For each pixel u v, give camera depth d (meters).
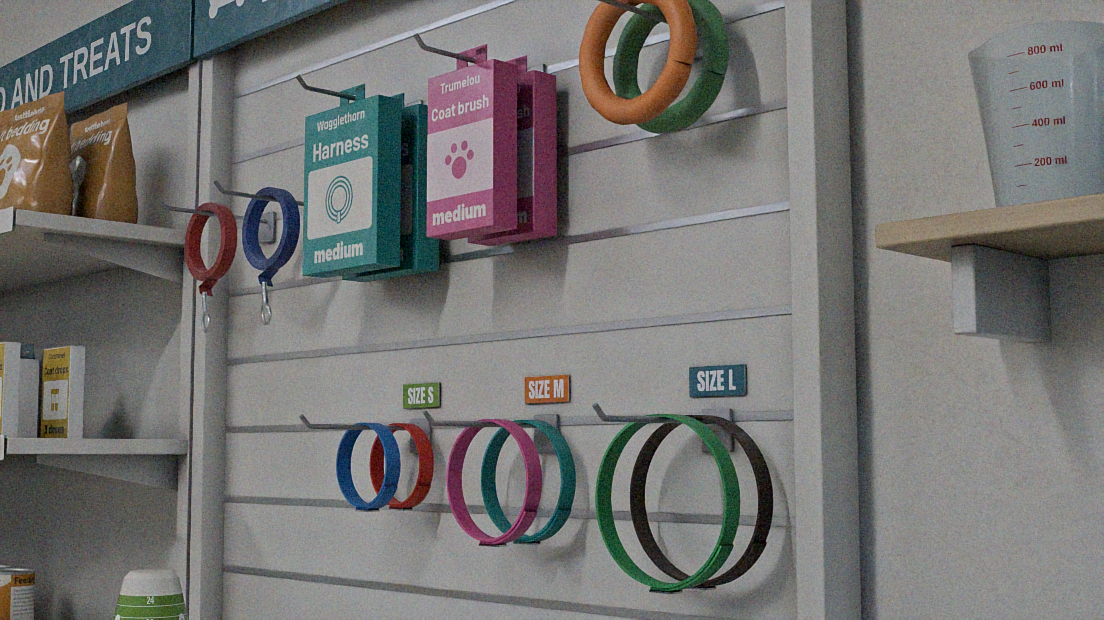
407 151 1.632
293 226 1.725
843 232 1.255
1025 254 1.109
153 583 1.682
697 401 1.357
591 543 1.447
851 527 1.229
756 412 1.303
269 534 1.883
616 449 1.319
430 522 1.638
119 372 2.232
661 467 1.385
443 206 1.482
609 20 1.343
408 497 1.603
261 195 1.757
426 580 1.636
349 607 1.741
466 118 1.465
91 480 2.277
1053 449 1.127
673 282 1.391
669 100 1.283
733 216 1.340
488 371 1.583
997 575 1.154
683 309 1.379
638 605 1.393
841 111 1.269
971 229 1.017
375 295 1.748
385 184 1.579
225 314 1.997
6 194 1.977
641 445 1.406
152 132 2.210
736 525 1.218
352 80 1.819
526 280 1.548
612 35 1.478
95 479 2.267
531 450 1.406
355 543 1.741
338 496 1.774
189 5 2.044
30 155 1.969
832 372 1.225
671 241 1.397
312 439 1.825
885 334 1.250
